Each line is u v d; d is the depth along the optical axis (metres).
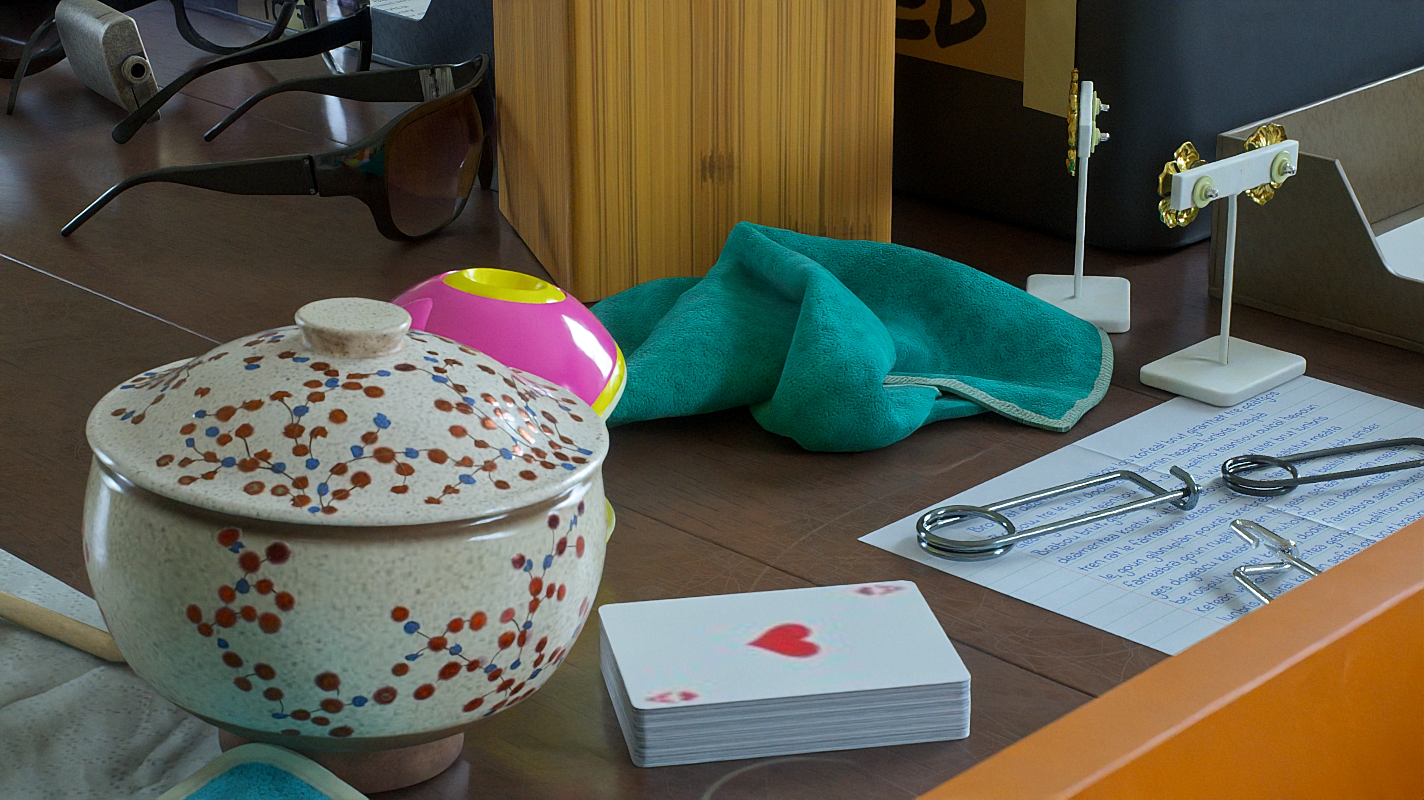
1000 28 1.129
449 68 1.237
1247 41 1.115
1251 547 0.845
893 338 0.982
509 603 0.686
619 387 0.824
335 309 0.716
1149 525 0.882
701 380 0.945
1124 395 0.986
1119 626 0.817
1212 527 0.881
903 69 1.173
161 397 0.709
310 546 0.666
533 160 1.110
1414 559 0.493
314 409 0.686
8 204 1.195
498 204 1.192
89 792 0.728
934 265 1.008
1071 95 1.015
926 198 1.188
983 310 1.000
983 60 1.140
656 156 1.063
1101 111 1.107
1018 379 0.992
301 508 0.665
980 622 0.820
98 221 1.172
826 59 1.069
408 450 0.682
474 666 0.687
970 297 1.002
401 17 1.385
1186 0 1.081
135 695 0.776
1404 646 0.484
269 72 1.391
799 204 1.086
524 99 1.114
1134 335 1.041
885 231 1.100
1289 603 0.477
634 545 0.871
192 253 1.133
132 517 0.685
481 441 0.693
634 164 1.062
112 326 1.055
